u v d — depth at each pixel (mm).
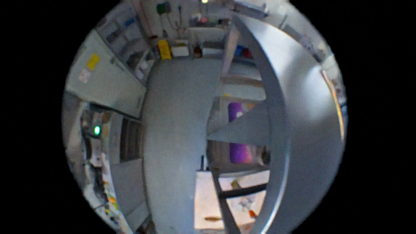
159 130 1573
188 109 1674
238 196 195
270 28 82
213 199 556
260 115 73
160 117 1631
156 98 1723
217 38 1811
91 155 423
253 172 363
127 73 1032
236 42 156
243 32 79
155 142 1519
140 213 759
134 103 1368
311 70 60
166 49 1702
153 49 1771
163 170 1400
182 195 1286
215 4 825
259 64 65
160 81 1824
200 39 1878
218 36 1741
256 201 531
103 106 780
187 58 1998
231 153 398
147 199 1194
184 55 2003
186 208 1203
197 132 1580
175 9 914
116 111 1050
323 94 51
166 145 1513
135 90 1342
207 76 1856
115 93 871
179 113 1654
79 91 257
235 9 855
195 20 1130
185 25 1414
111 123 699
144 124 1542
